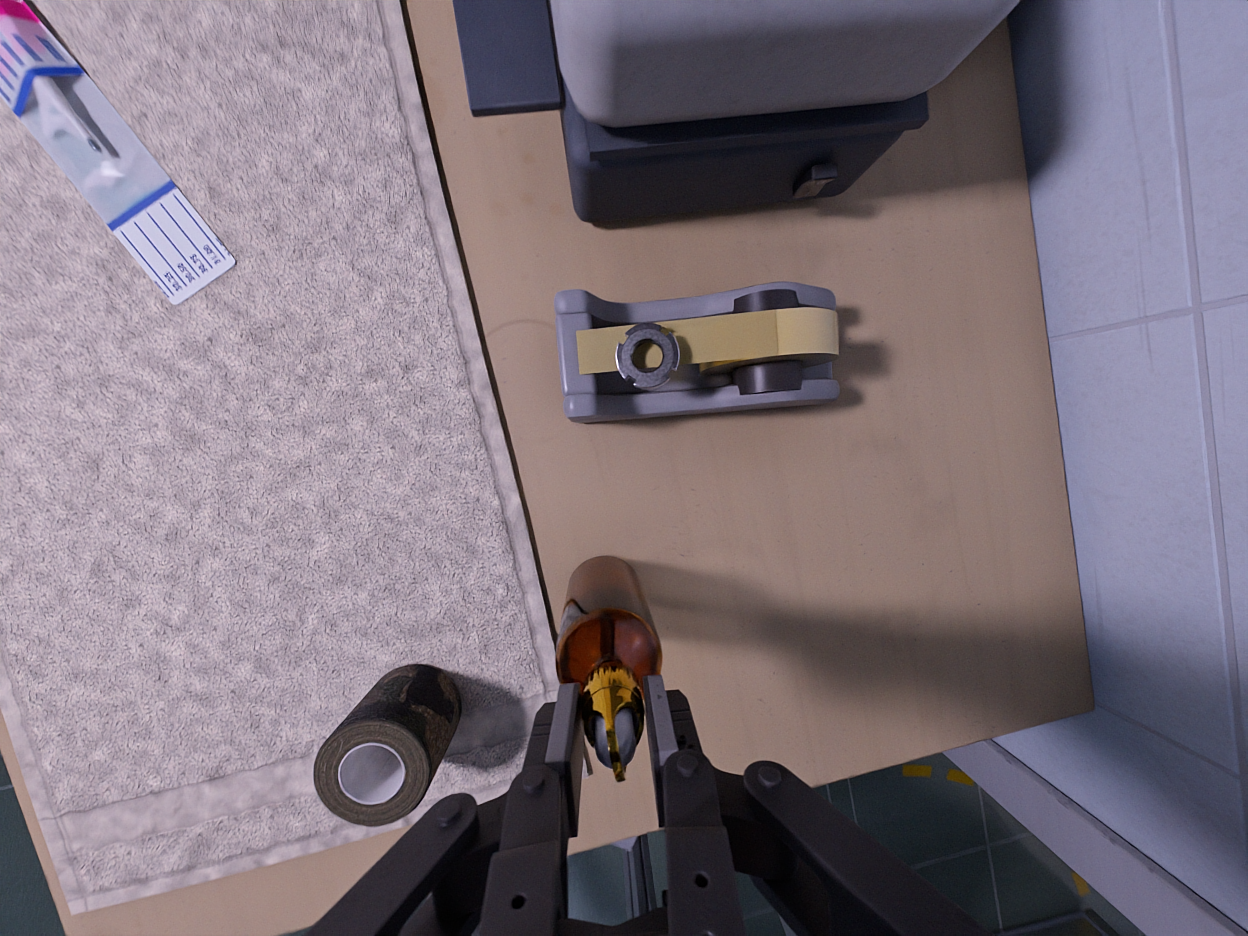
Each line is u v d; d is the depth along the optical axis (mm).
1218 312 202
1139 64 210
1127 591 264
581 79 145
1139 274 227
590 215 224
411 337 235
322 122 224
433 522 243
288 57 221
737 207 248
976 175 258
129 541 231
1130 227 226
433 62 230
